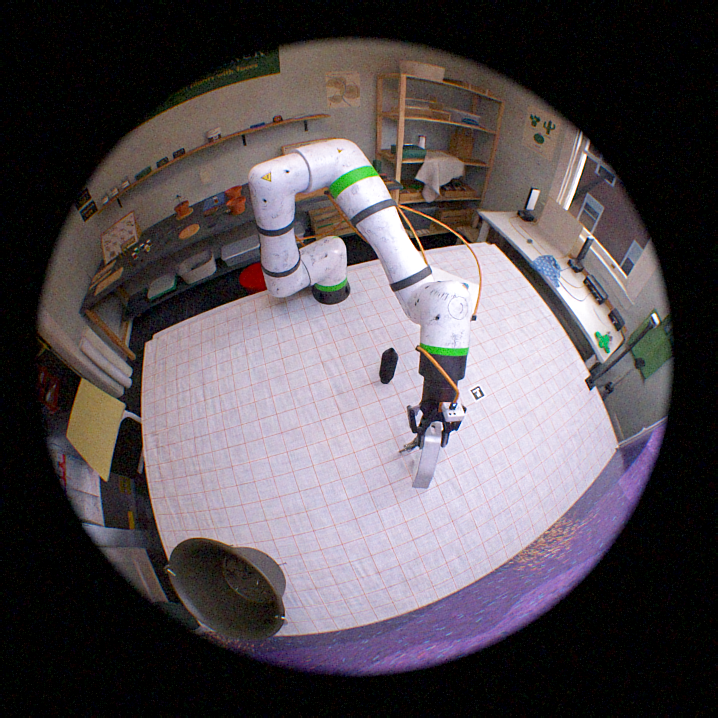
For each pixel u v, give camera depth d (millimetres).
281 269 724
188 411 822
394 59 964
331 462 749
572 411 783
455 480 707
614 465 563
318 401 845
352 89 1241
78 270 1162
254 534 627
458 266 1158
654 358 821
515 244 1464
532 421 781
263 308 1041
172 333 997
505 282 1115
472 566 554
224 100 975
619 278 1097
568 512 569
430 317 487
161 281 1909
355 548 615
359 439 783
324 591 538
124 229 1348
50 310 794
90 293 1231
